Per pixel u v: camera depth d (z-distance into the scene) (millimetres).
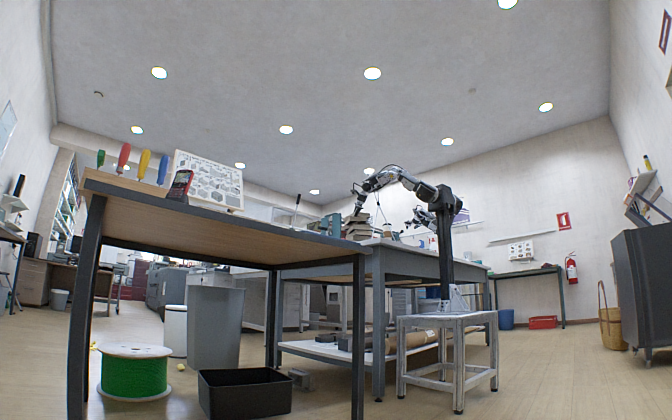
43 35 2067
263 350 2725
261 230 888
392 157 5473
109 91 3322
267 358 1562
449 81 3383
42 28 1980
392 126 4470
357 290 1204
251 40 2817
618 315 1570
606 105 3278
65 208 5876
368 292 6394
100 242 1031
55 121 3627
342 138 4863
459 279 2339
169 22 2436
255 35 2753
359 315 1166
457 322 1205
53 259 3579
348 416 1130
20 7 1415
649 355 1035
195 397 1200
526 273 3868
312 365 2176
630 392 839
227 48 2900
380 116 4226
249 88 3604
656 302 1084
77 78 2945
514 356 2055
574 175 3797
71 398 426
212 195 1475
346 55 3074
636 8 1375
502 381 1449
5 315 1894
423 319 1358
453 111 3986
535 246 4083
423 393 1413
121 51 2687
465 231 5076
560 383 1209
